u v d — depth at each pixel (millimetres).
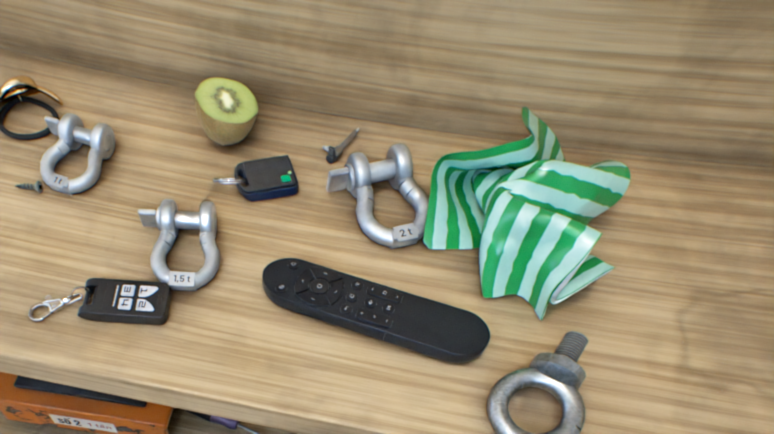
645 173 576
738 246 535
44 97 612
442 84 567
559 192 479
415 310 484
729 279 519
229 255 526
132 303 486
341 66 573
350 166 538
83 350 478
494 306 505
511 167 538
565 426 434
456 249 533
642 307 505
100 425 804
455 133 602
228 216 547
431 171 577
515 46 531
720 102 540
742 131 557
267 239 536
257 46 576
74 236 532
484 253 491
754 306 506
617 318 500
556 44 524
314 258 526
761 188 565
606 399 464
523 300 508
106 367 471
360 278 498
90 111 606
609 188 490
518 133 590
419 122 601
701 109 547
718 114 548
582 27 512
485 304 505
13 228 534
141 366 472
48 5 595
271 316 497
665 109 551
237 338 486
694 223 547
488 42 532
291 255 528
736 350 486
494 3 509
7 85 574
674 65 523
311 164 580
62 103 605
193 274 499
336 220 548
